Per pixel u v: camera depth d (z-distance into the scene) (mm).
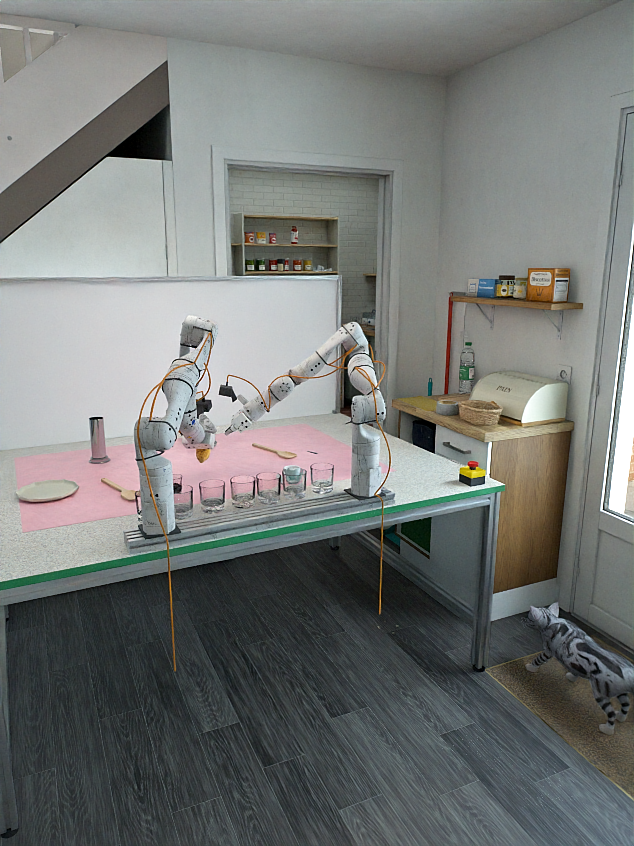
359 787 1975
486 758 2091
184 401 1840
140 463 1760
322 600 3070
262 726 2234
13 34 3355
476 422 2757
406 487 2321
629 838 1801
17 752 2114
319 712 2304
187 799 1929
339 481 2384
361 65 3213
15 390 2746
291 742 2160
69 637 2763
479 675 2513
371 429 3131
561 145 2754
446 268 3577
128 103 2818
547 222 2868
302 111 3140
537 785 1983
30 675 2508
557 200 2804
